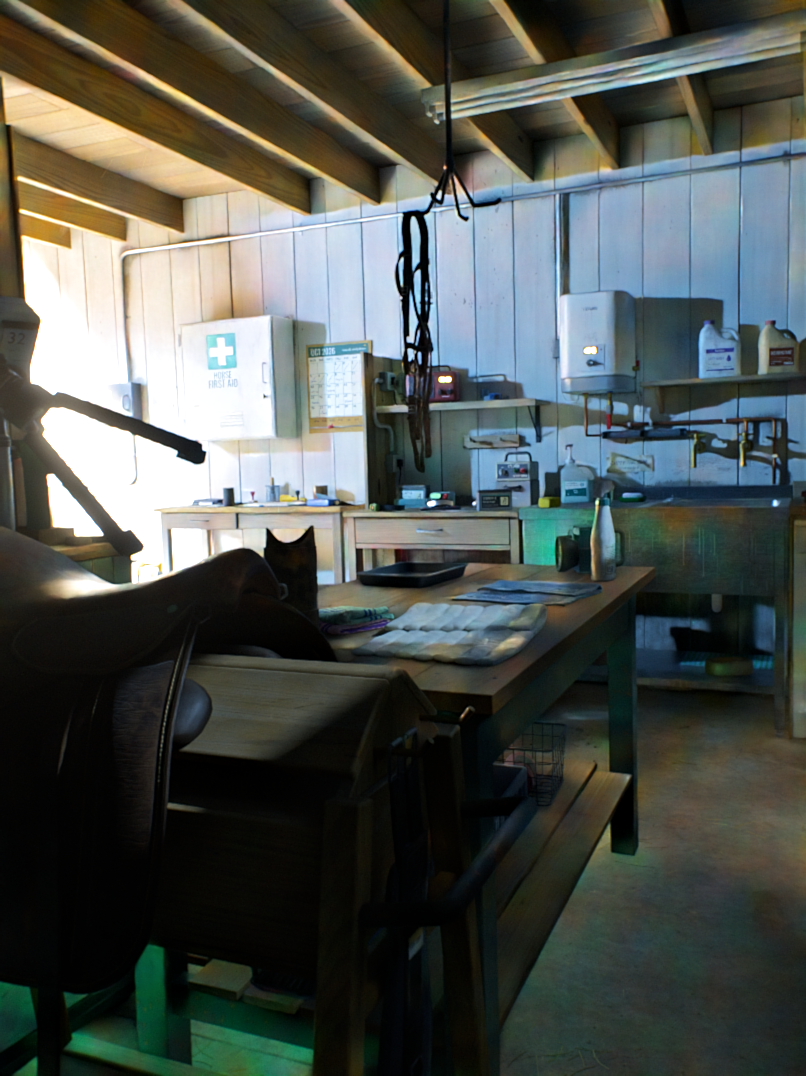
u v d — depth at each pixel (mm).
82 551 3180
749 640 4264
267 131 3791
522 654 1564
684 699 4266
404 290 2356
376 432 4662
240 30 2895
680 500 4229
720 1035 1843
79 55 3394
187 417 5101
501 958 1691
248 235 5068
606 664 4105
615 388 4150
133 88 3656
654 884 2472
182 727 989
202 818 972
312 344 4996
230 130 4177
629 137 4277
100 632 1038
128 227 5408
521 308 4541
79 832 959
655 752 3535
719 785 3177
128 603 1081
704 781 3218
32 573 1225
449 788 1136
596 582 2392
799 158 4014
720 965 2085
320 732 966
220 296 5206
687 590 3749
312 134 4129
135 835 917
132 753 921
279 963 950
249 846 952
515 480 4393
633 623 2611
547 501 4036
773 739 3658
